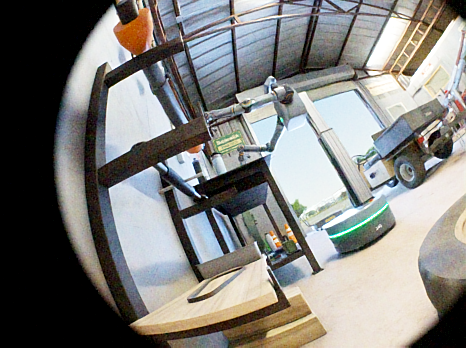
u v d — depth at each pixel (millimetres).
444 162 2127
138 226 487
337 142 1588
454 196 875
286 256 1307
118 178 333
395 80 6774
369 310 461
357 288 677
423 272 222
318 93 5740
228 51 3798
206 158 3842
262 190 1855
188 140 368
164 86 647
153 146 351
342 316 510
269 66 5203
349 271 932
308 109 1705
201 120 382
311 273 1264
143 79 1036
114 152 493
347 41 5475
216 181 1408
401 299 414
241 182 1616
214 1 2535
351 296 632
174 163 1276
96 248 245
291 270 1649
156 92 644
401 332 270
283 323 476
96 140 337
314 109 1708
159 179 863
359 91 6077
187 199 1246
